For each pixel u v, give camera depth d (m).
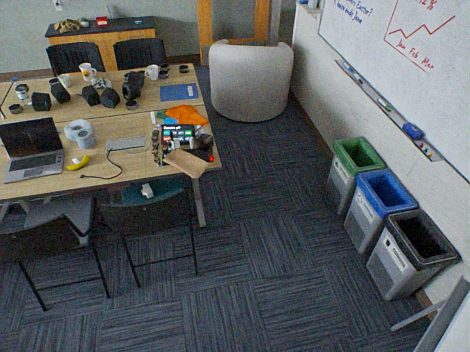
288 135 3.318
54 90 2.334
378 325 1.986
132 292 2.133
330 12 2.610
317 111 3.166
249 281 2.192
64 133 2.156
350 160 2.232
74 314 2.028
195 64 4.418
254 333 1.952
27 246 1.544
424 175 1.888
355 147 2.431
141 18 3.888
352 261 2.299
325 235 2.456
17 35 3.788
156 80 2.655
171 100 2.436
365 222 2.168
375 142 2.311
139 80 2.486
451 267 1.792
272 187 2.806
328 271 2.244
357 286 2.166
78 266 2.265
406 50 1.856
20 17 3.666
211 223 2.534
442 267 1.858
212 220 2.555
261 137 3.294
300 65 3.394
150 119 2.269
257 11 4.016
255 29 4.172
